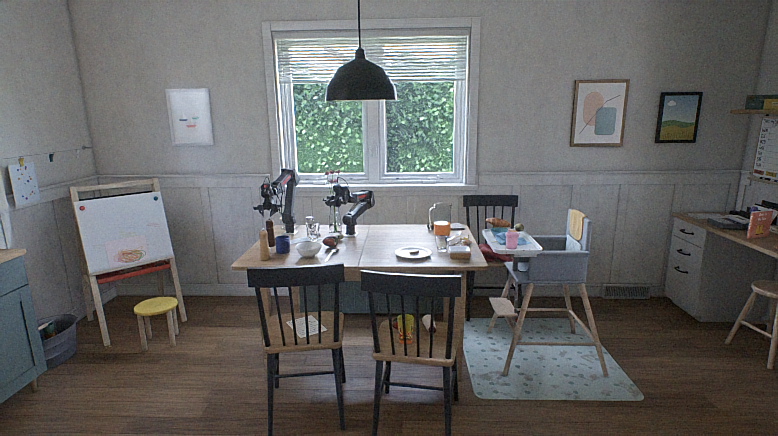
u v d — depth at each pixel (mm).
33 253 3118
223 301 3847
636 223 3693
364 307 3507
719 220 3136
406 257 2514
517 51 3414
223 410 2450
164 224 3428
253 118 3604
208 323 3454
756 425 2281
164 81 3560
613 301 3743
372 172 3743
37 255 3152
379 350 2123
